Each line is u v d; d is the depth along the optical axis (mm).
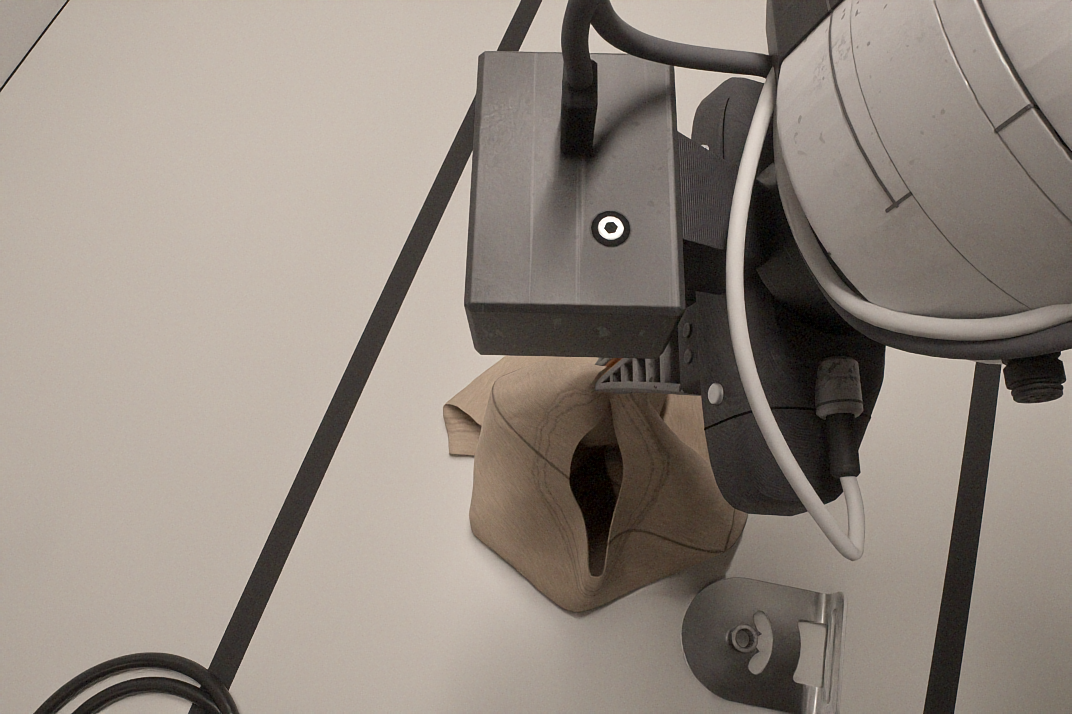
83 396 465
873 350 191
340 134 534
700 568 419
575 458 410
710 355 205
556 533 393
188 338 478
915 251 127
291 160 527
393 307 482
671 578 417
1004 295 123
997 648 399
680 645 404
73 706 398
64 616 416
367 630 410
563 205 162
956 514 426
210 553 427
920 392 453
